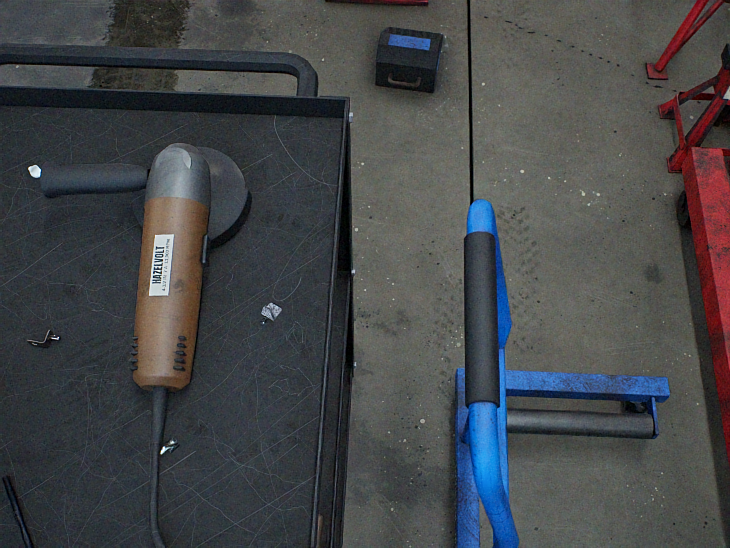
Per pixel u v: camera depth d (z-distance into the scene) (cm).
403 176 197.1
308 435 77.4
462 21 221.4
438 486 161.9
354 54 215.5
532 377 159.6
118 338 82.0
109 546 72.4
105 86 209.9
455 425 157.7
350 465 163.8
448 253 187.1
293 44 217.0
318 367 80.7
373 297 181.6
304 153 92.9
